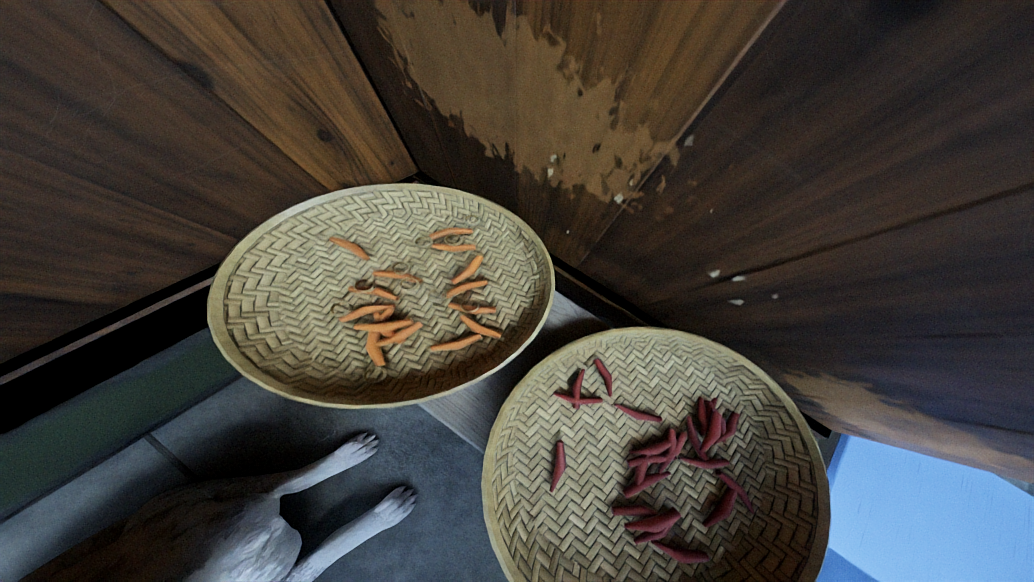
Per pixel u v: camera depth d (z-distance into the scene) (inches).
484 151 9.83
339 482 18.06
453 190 11.09
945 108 3.21
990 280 4.33
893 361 6.92
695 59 4.14
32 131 6.39
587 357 10.48
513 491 8.34
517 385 8.43
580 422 9.51
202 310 12.55
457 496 18.62
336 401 7.63
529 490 8.52
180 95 7.46
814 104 3.83
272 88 8.59
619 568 8.05
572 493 8.64
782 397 9.52
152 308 11.02
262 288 9.55
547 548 7.92
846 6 3.02
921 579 12.53
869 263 5.21
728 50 3.85
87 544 12.73
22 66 5.72
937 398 7.11
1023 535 13.95
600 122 6.03
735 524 8.91
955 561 13.03
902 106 3.38
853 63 3.32
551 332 10.80
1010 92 2.88
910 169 3.81
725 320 9.96
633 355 10.77
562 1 4.52
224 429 18.35
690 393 10.46
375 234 11.35
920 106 3.30
